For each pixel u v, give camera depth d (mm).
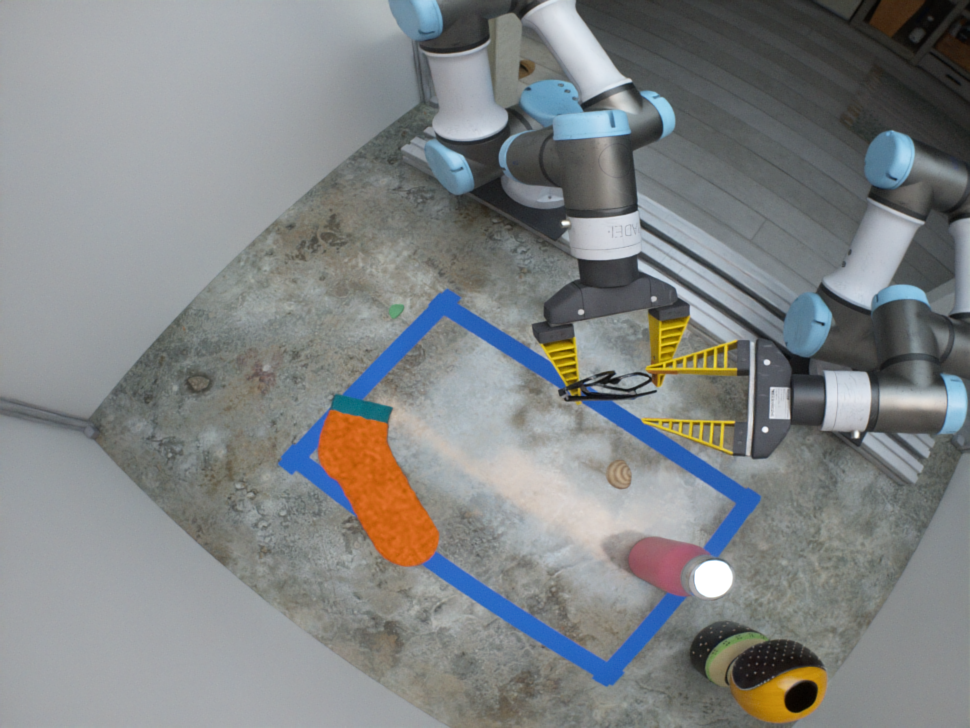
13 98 338
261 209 803
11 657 260
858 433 427
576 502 741
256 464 750
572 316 483
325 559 717
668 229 809
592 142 391
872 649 635
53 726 233
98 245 571
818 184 1922
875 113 2058
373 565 716
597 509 739
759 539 726
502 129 592
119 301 670
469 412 773
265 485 742
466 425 768
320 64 655
